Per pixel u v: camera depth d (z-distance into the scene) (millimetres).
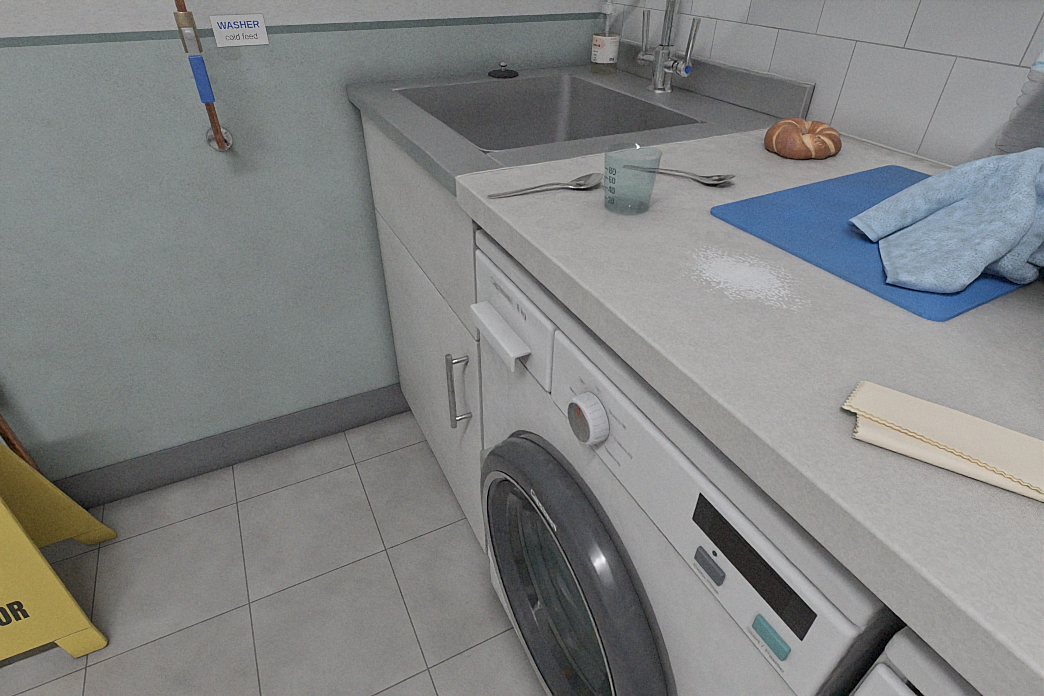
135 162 1080
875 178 724
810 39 911
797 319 458
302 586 1252
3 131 970
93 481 1378
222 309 1304
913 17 773
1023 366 410
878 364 410
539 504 662
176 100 1057
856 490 315
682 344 427
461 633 1172
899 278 484
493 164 763
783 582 387
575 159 784
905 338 437
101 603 1214
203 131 1103
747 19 1006
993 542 288
